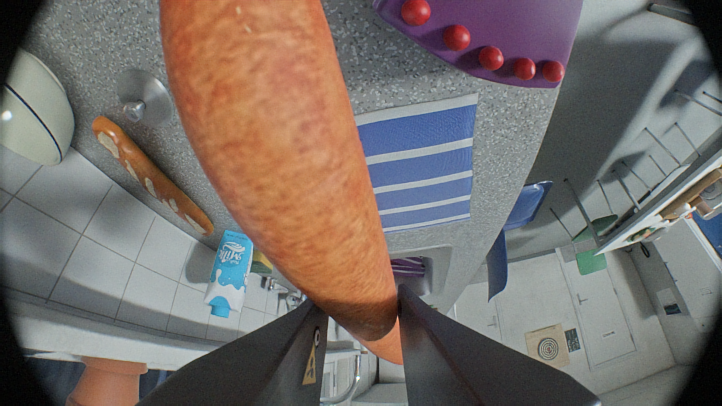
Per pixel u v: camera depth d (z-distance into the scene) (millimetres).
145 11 91
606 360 1792
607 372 1698
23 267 107
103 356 126
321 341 73
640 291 2052
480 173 243
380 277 59
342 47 137
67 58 95
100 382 122
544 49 85
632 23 547
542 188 983
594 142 1226
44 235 135
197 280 385
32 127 116
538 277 2929
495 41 87
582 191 1747
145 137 185
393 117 185
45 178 142
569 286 2636
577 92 940
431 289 732
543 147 1324
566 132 1192
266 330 51
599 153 1310
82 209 189
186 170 234
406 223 332
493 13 76
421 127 193
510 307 2835
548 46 83
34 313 87
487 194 276
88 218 196
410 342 67
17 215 109
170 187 239
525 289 2905
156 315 273
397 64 147
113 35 96
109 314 196
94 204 208
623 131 1094
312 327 63
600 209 2064
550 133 1217
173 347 214
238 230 361
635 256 2295
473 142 206
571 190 1520
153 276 290
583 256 1585
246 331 481
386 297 67
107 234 223
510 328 2655
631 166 1392
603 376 1695
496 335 2663
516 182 255
